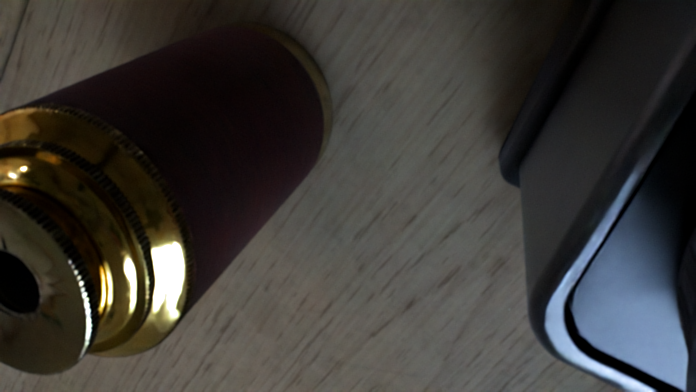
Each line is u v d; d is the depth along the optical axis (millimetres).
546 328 101
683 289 89
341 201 197
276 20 181
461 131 178
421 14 169
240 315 225
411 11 170
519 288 191
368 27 175
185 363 241
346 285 208
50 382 269
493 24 165
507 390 206
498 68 169
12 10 204
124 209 105
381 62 177
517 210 182
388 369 216
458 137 179
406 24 171
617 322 99
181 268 112
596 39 132
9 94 217
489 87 172
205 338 234
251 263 215
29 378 273
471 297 197
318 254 206
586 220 93
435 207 189
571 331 102
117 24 195
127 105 116
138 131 111
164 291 113
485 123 176
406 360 212
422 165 185
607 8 132
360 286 206
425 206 190
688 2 85
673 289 94
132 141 109
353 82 182
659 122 84
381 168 189
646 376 101
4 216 97
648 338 98
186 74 135
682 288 90
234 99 139
